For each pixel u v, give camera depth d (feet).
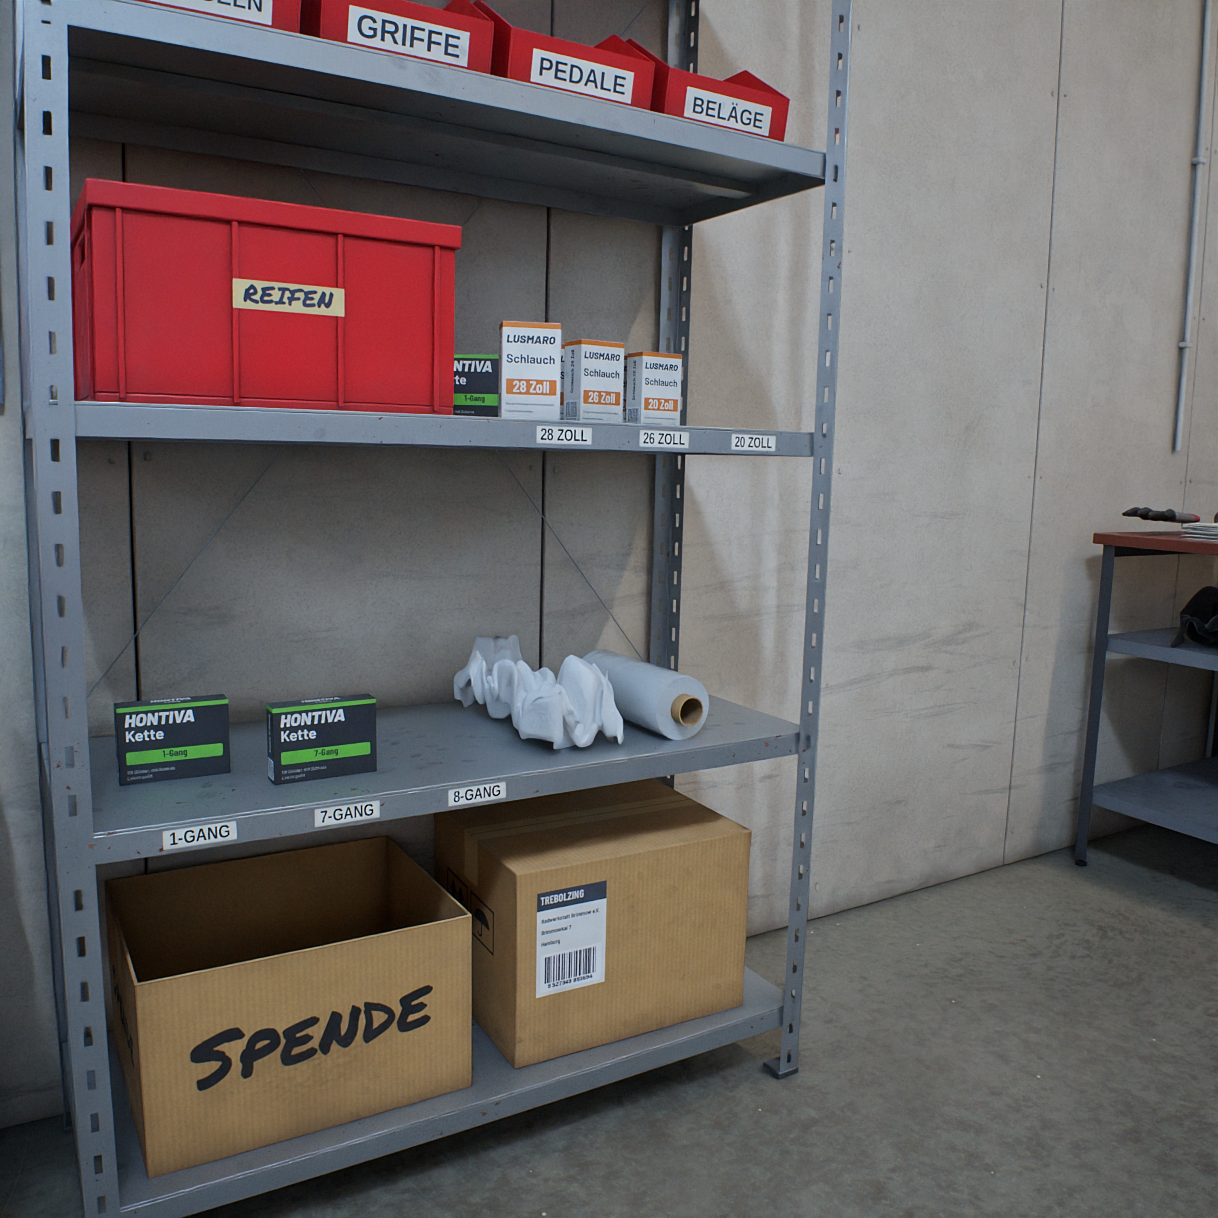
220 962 4.832
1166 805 7.667
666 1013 4.923
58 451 4.364
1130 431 8.226
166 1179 3.756
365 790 3.937
